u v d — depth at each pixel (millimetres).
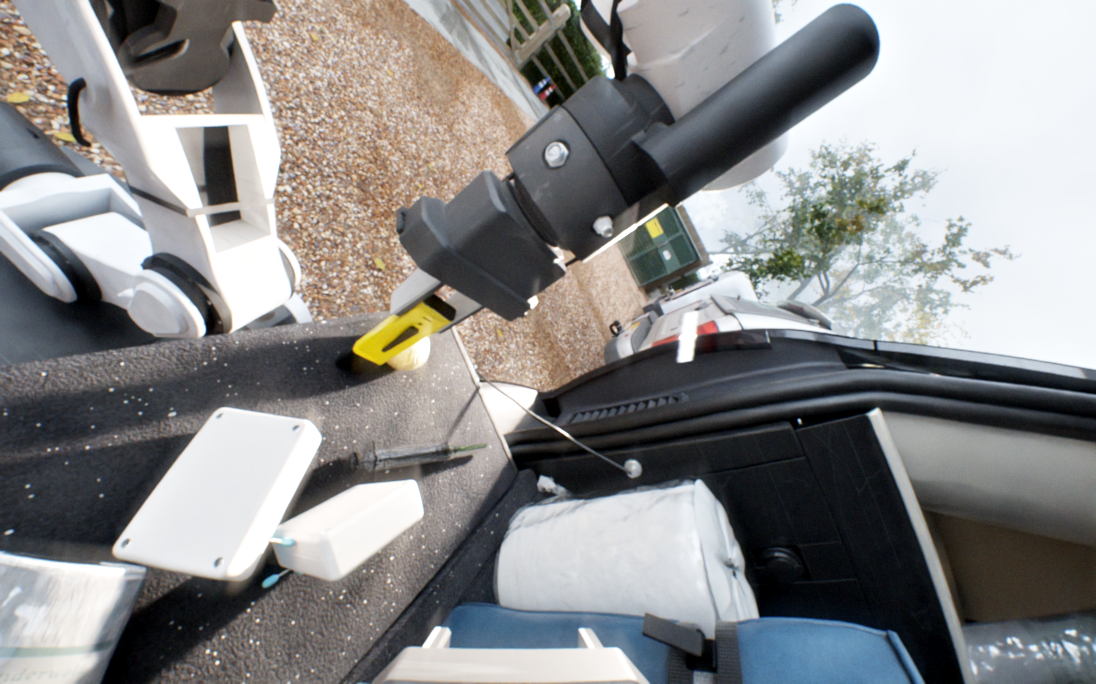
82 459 149
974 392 245
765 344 483
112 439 162
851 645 131
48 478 136
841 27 104
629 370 605
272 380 245
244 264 419
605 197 158
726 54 130
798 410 308
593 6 305
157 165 282
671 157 128
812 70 109
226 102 370
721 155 126
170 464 179
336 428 270
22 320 454
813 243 15661
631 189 156
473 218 171
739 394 346
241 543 152
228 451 180
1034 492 225
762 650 145
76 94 231
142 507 151
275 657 178
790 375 452
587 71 7663
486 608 266
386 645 230
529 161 161
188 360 206
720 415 348
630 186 155
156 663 138
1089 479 202
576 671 103
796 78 111
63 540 132
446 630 156
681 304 4641
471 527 339
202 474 168
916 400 263
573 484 436
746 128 120
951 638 257
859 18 102
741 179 176
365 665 216
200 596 164
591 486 423
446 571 298
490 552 344
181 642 149
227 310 413
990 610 442
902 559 274
